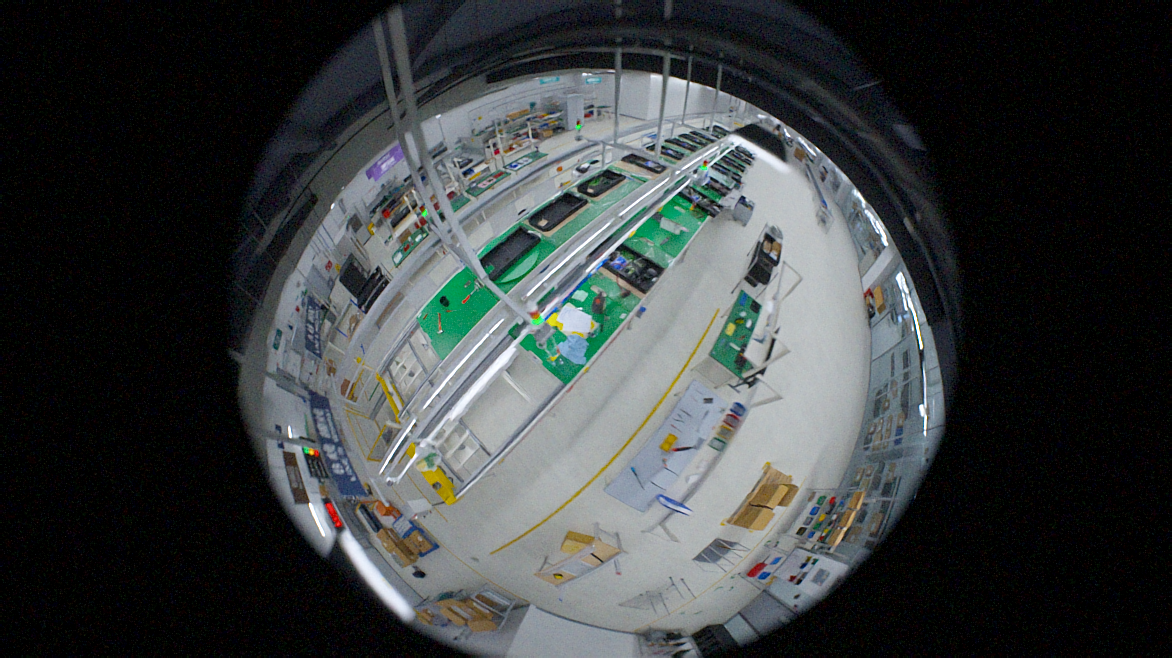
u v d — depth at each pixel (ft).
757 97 6.124
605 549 5.008
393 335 11.677
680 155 16.259
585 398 10.442
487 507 7.416
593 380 10.830
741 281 12.332
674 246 11.071
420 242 11.922
